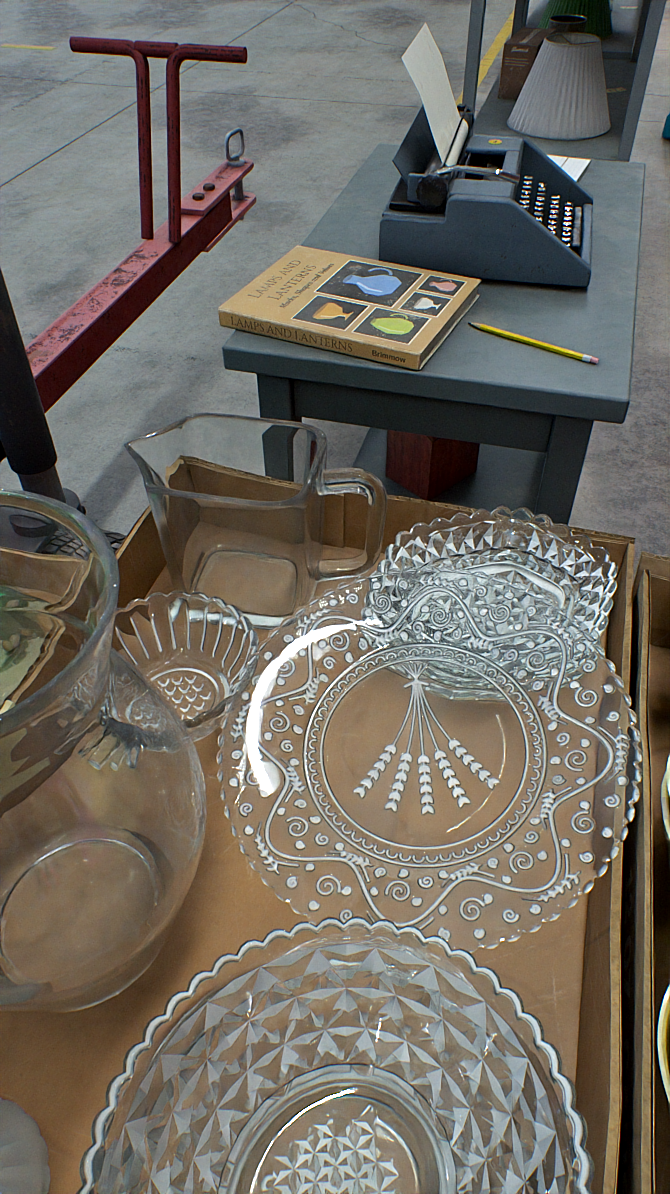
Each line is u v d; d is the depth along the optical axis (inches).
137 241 116.11
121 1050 13.43
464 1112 12.78
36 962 14.46
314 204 125.47
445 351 38.77
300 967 14.32
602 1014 12.33
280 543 22.30
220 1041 13.51
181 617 20.36
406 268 43.24
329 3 233.08
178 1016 13.78
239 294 41.28
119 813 16.50
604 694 18.30
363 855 15.80
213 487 21.96
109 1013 13.84
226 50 57.99
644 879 13.09
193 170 136.76
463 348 38.95
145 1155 12.42
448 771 17.12
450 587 21.01
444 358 38.30
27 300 103.23
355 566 21.61
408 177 42.10
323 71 180.95
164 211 124.03
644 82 78.44
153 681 18.92
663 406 84.41
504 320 40.89
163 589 21.08
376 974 14.23
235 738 17.75
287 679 18.89
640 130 148.65
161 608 20.59
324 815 16.42
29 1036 13.61
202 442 80.80
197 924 14.88
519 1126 12.64
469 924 14.84
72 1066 13.28
